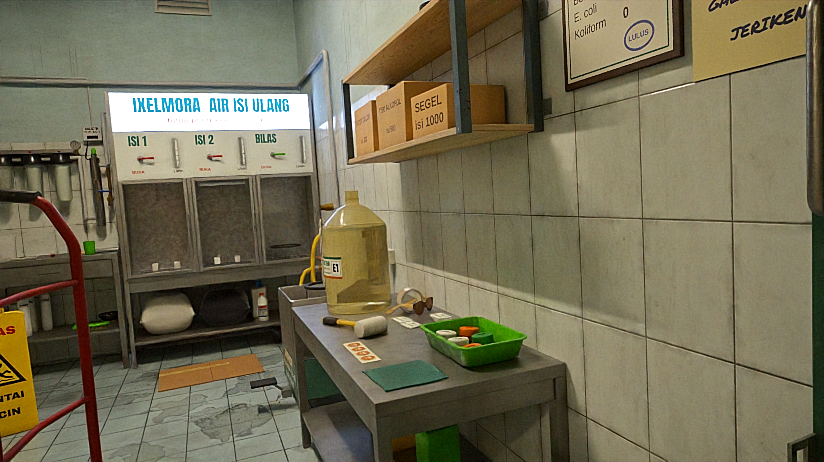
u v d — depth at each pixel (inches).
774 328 33.72
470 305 72.99
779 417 33.92
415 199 88.35
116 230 156.19
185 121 144.11
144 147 140.51
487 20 59.93
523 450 63.36
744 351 35.77
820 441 13.57
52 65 148.35
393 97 69.88
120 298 142.01
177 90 160.44
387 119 72.65
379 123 75.75
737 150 34.98
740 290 35.65
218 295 153.67
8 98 144.97
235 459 88.71
